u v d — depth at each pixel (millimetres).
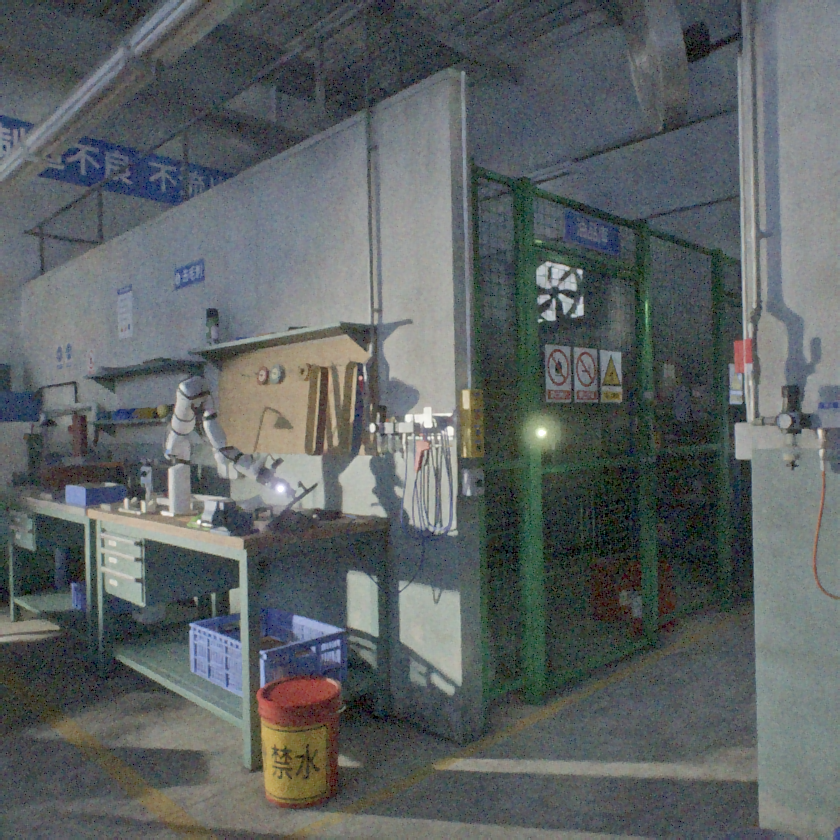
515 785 2425
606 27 6872
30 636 4318
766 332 1922
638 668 3536
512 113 7756
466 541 2771
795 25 1859
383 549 3014
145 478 3956
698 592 5048
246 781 2492
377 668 2994
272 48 7043
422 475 2876
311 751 2310
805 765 1868
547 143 7435
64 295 5836
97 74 2856
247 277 3808
